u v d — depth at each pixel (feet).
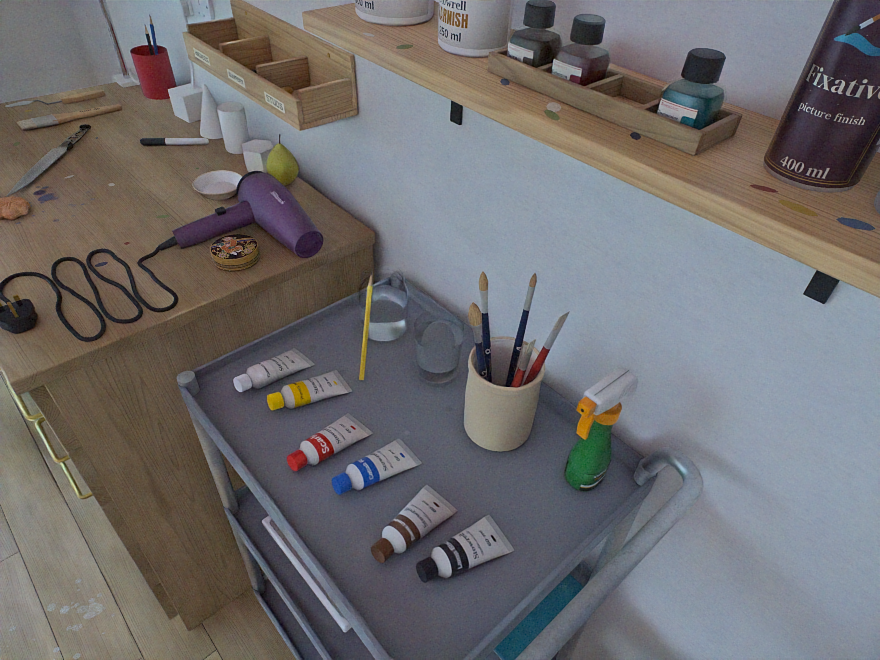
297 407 2.869
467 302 3.326
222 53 3.485
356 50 2.184
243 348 3.050
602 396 2.166
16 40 6.403
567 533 2.443
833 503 2.162
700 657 3.128
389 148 3.257
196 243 3.391
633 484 2.631
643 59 1.978
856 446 2.006
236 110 4.089
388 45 2.098
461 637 2.131
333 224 3.647
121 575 4.869
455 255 3.221
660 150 1.571
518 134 2.518
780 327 2.020
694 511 2.698
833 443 2.061
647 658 3.509
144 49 4.835
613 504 2.553
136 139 4.344
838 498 2.139
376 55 2.110
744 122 1.723
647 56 1.964
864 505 2.078
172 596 4.207
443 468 2.648
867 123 1.319
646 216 2.220
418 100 2.907
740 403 2.267
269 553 3.426
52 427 2.903
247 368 2.922
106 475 3.258
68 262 3.250
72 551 5.003
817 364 1.981
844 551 2.216
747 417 2.271
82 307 2.989
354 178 3.667
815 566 2.340
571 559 2.286
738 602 2.742
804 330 1.964
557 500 2.554
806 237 1.292
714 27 1.779
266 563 3.310
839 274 1.274
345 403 2.900
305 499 2.506
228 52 3.521
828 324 1.899
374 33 2.187
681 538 2.840
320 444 2.596
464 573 2.301
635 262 2.347
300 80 3.455
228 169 4.089
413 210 3.338
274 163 3.796
